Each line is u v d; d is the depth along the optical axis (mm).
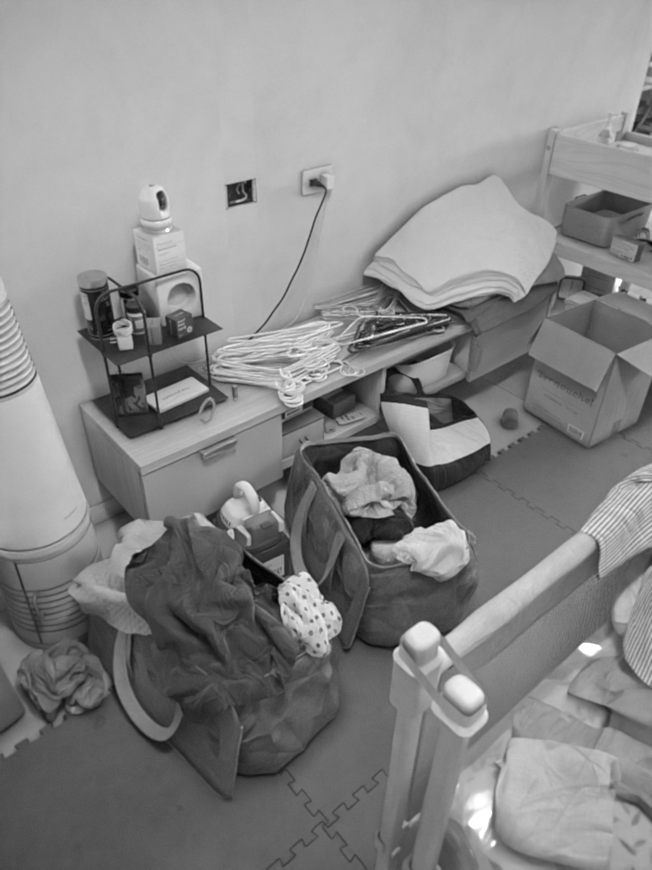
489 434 2705
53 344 1891
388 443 2235
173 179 1891
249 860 1471
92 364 1998
